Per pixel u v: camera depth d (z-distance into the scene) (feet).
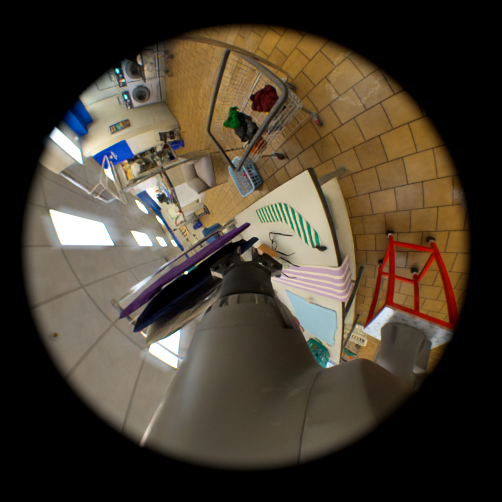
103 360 1.215
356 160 1.736
